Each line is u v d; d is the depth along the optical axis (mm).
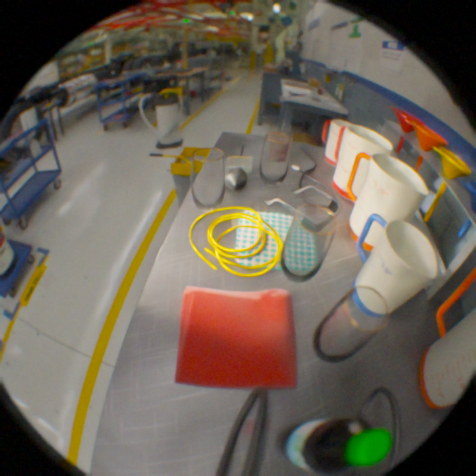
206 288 416
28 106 2132
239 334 357
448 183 359
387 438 100
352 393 297
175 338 353
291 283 432
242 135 858
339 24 1289
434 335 352
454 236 479
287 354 329
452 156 384
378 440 101
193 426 264
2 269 1127
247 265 449
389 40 630
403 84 665
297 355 344
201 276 432
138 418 261
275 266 450
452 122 418
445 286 365
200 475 211
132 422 255
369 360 333
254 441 186
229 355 333
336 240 512
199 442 248
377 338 359
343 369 326
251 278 435
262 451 242
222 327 364
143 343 341
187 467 218
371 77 984
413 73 556
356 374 318
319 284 433
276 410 286
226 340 350
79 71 5001
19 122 2092
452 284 356
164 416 269
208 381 308
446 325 365
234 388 307
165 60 6109
